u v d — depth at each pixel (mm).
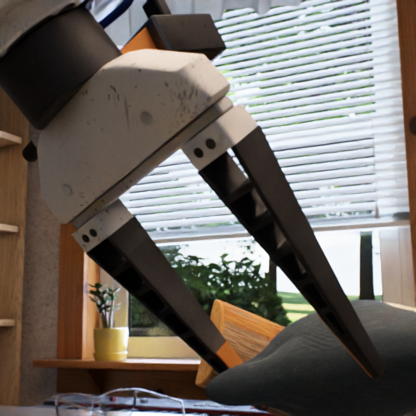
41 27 287
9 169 2082
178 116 274
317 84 1724
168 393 1753
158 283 343
